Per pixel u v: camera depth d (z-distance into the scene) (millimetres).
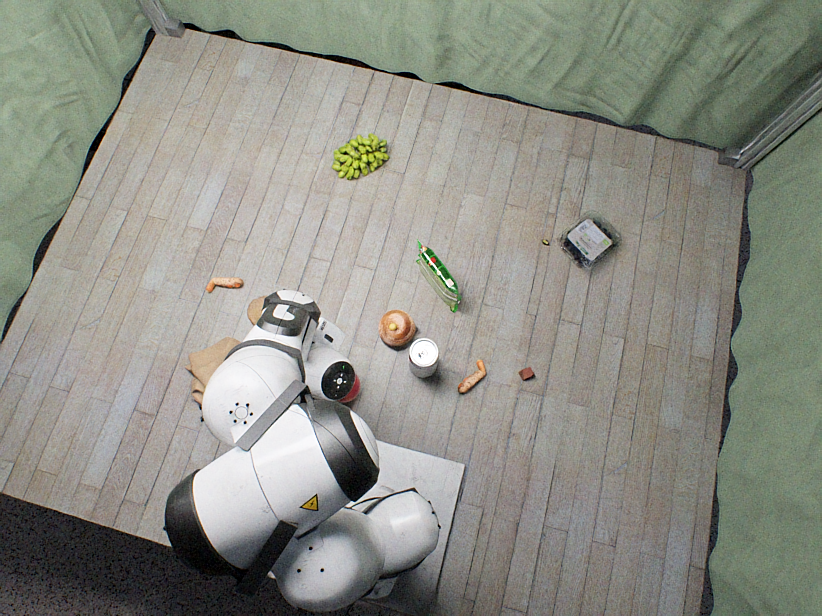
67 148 1283
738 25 1030
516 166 1359
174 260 1278
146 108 1397
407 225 1309
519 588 1084
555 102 1380
